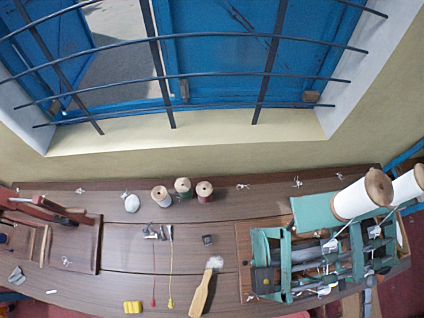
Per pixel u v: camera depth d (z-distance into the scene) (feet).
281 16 1.076
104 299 1.822
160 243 2.232
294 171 2.701
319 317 3.150
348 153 2.471
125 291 1.900
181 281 1.992
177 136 2.164
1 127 1.423
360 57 1.327
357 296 2.366
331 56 1.660
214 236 2.275
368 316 2.057
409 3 0.656
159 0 1.239
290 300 1.005
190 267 2.082
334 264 1.919
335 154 2.475
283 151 2.318
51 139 2.221
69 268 1.917
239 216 2.396
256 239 1.726
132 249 2.182
